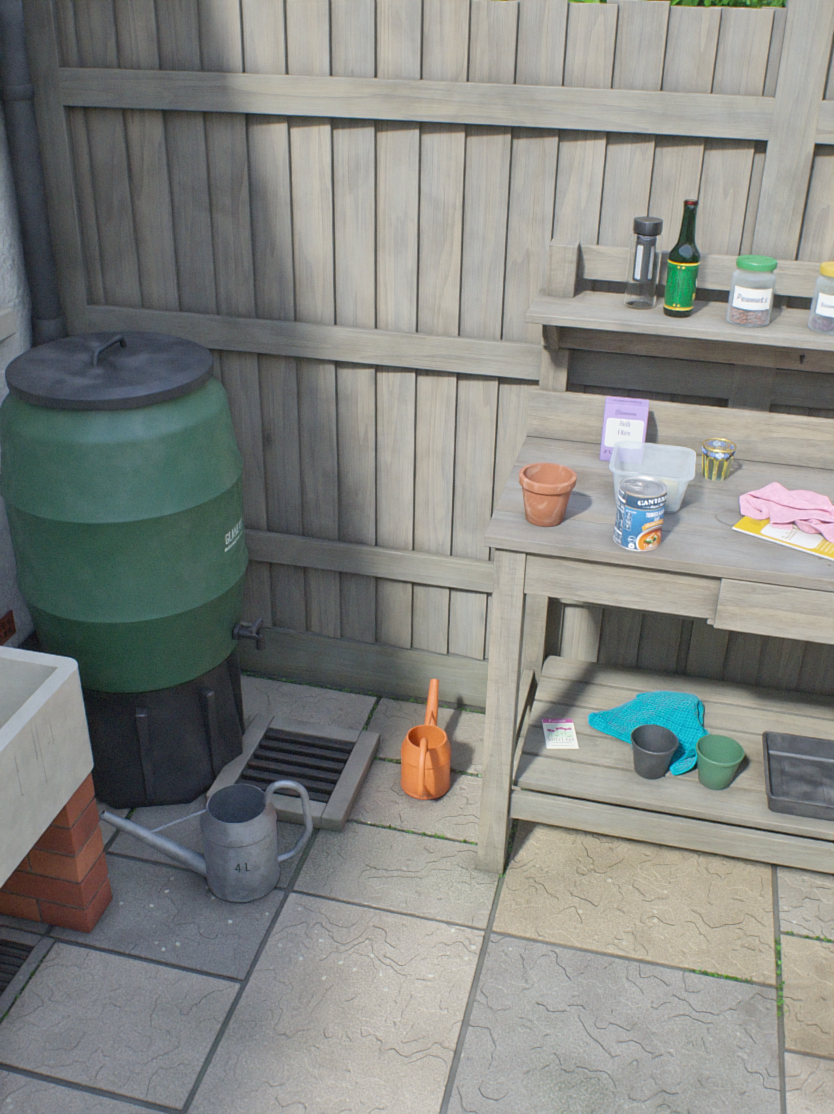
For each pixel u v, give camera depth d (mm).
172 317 2681
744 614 2014
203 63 2412
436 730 2716
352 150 2417
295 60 2360
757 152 2226
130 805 2639
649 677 2748
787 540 2057
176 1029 2102
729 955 2282
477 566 2799
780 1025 2136
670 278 2199
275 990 2188
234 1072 2023
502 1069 2038
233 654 2737
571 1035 2105
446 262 2481
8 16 2304
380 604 2964
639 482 2023
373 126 2376
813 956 2280
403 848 2545
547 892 2432
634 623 2792
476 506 2750
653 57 2183
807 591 1963
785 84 2127
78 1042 2071
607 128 2244
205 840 2345
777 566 1981
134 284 2690
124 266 2677
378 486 2799
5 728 1917
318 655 3079
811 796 2359
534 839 2578
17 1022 2106
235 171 2500
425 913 2372
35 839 2014
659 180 2296
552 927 2343
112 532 2247
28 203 2489
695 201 2131
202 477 2310
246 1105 1964
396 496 2792
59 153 2554
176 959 2250
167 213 2583
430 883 2450
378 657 3032
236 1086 1997
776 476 2327
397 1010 2151
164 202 2573
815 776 2417
